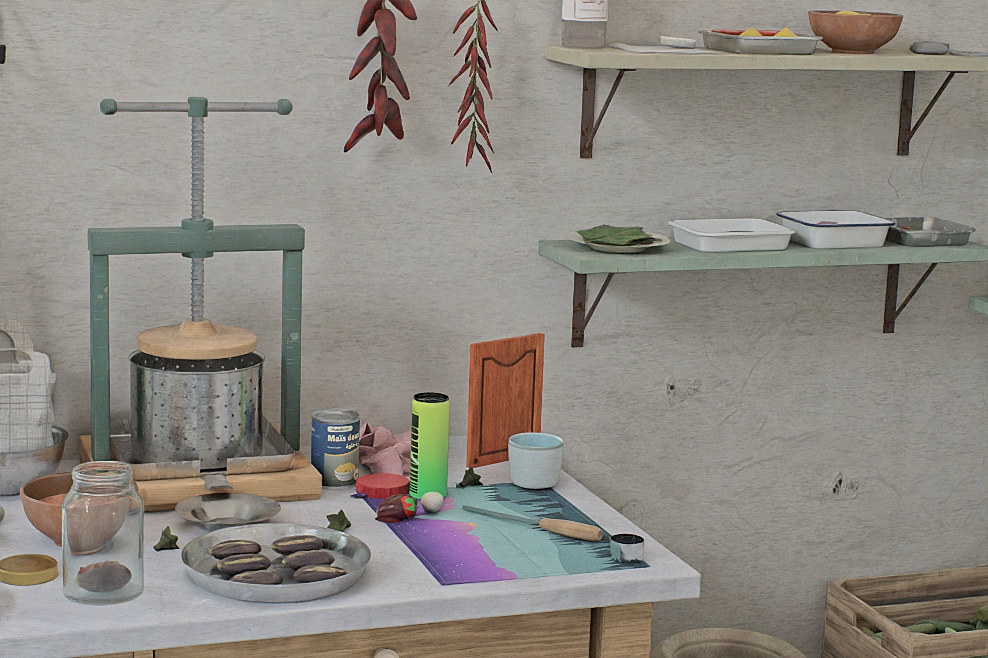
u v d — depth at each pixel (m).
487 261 3.223
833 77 3.372
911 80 3.421
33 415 2.805
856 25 3.178
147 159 2.993
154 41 2.958
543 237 3.248
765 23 3.305
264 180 3.063
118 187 2.986
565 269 3.275
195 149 2.821
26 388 2.804
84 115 2.946
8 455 2.773
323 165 3.091
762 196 3.374
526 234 3.236
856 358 3.510
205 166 3.026
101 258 2.798
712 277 3.374
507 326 3.260
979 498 3.670
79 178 2.963
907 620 3.625
